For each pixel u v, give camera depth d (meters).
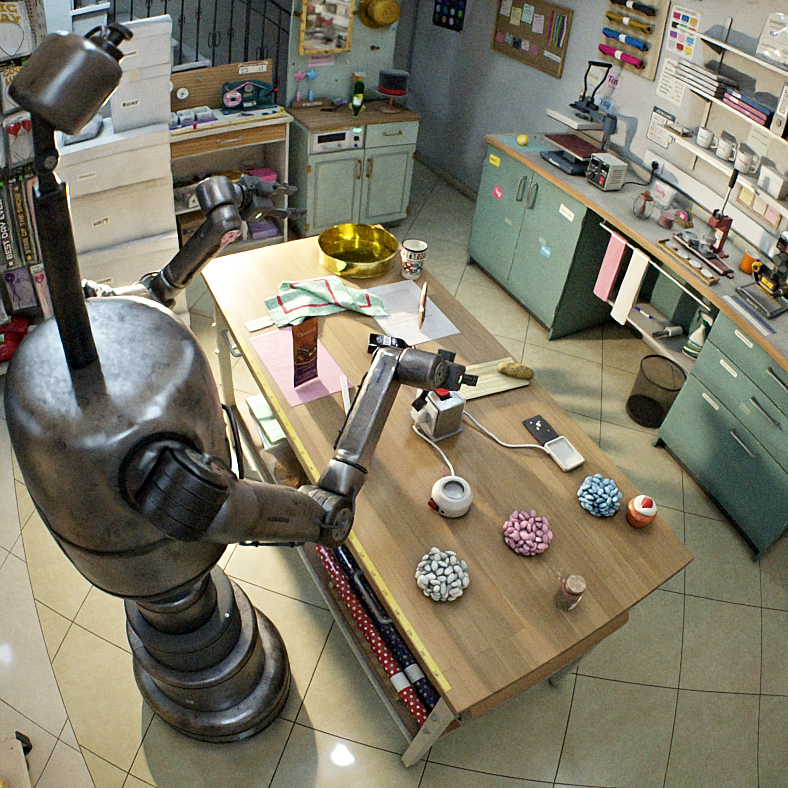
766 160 2.224
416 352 1.198
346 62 3.286
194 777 1.541
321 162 3.338
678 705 1.836
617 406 2.974
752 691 1.847
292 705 1.793
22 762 1.291
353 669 1.914
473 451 1.465
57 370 0.795
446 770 1.669
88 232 2.285
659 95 2.652
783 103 1.815
